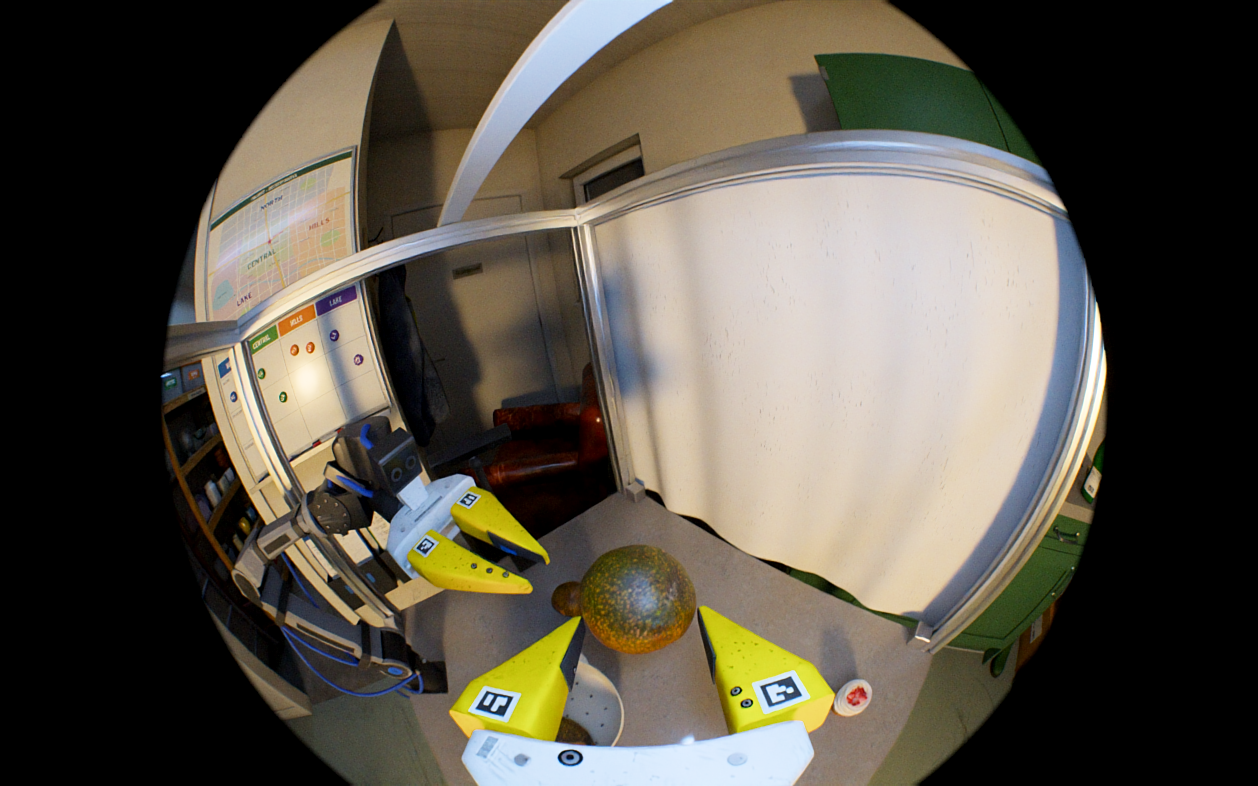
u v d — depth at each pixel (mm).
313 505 175
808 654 324
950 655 355
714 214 375
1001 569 111
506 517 223
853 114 383
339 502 192
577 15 50
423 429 968
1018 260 80
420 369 929
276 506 374
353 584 341
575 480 1298
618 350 688
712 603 479
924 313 215
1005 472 149
